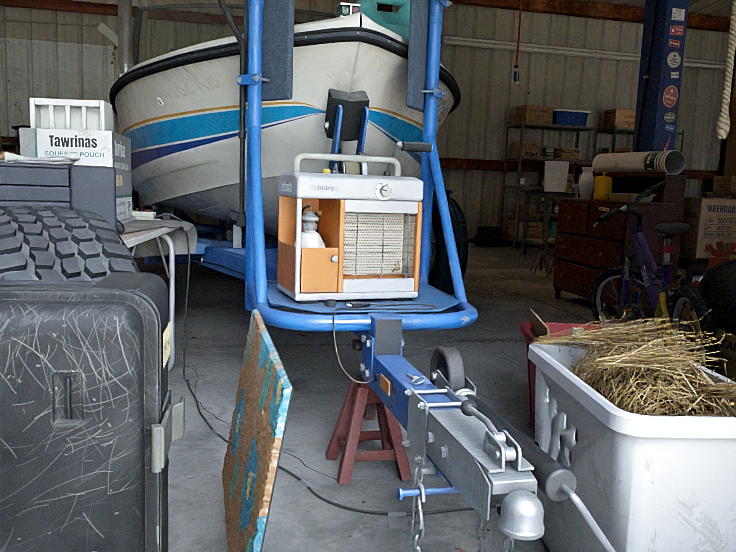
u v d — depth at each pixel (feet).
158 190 12.423
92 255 4.026
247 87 7.788
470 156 34.108
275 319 6.137
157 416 2.684
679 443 3.914
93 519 2.514
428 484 6.483
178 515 5.710
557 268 17.550
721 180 35.236
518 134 34.550
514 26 33.712
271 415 4.240
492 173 34.513
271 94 7.541
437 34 7.916
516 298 17.638
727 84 5.330
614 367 4.833
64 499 2.485
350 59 7.415
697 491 3.978
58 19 28.880
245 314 14.238
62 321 2.409
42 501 2.473
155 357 2.651
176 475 6.471
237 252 11.773
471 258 27.054
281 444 4.012
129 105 11.475
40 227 4.053
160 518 2.828
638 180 16.591
